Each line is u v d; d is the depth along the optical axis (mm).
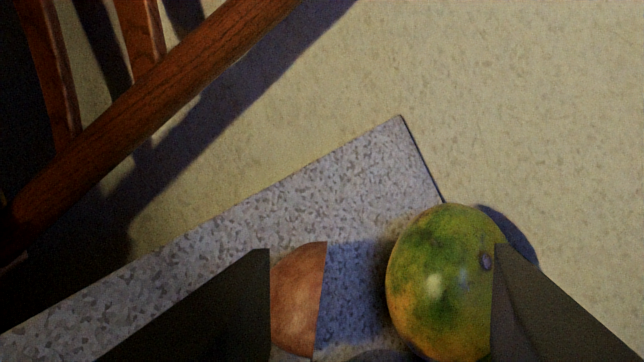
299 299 314
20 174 748
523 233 437
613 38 385
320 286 317
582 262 419
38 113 708
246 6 431
